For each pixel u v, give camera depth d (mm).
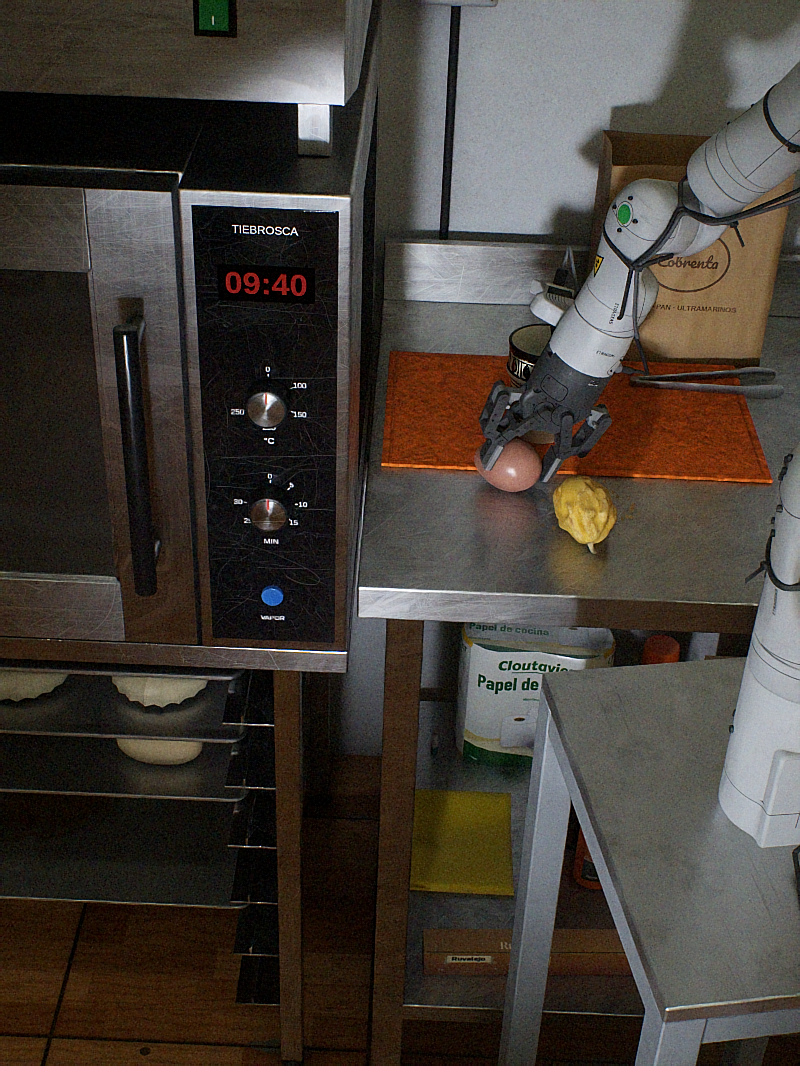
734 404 1791
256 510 1392
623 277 1404
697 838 1147
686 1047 1041
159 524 1434
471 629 2178
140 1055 2051
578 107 1907
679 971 1040
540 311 1519
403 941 1824
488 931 1943
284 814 1759
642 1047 1074
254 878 1880
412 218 2000
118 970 2170
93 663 1754
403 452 1673
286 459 1386
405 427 1719
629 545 1542
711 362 1880
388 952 1837
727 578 1498
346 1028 2099
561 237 2009
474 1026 2109
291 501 1408
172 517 1429
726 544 1549
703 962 1047
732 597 1472
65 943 2208
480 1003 1901
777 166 1271
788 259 1961
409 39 1864
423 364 1850
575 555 1523
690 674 1313
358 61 1224
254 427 1367
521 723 2213
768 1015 1038
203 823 2090
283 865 1808
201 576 1468
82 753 1913
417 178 1967
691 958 1050
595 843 1174
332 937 2234
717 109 1903
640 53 1865
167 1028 2089
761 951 1057
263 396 1321
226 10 999
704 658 2193
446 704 2382
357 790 2495
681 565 1515
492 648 2143
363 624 2399
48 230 1263
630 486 1637
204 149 1314
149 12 1009
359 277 1441
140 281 1288
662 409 1775
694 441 1714
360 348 1549
